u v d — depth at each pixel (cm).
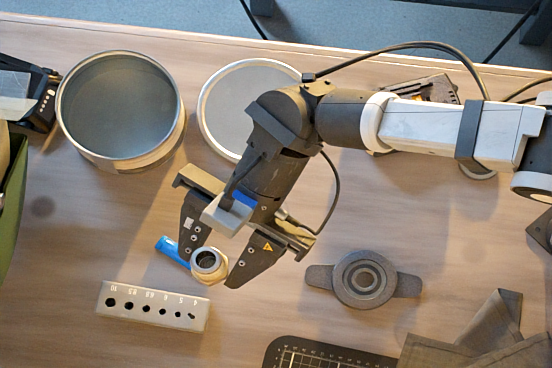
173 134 143.8
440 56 243.3
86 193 150.9
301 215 150.4
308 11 244.9
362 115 117.8
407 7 245.0
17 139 142.0
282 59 153.6
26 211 150.6
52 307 148.6
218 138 151.0
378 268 147.2
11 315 148.5
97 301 145.4
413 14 244.7
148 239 149.9
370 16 244.7
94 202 150.7
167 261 149.5
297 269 149.3
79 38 154.1
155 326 148.2
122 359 147.6
